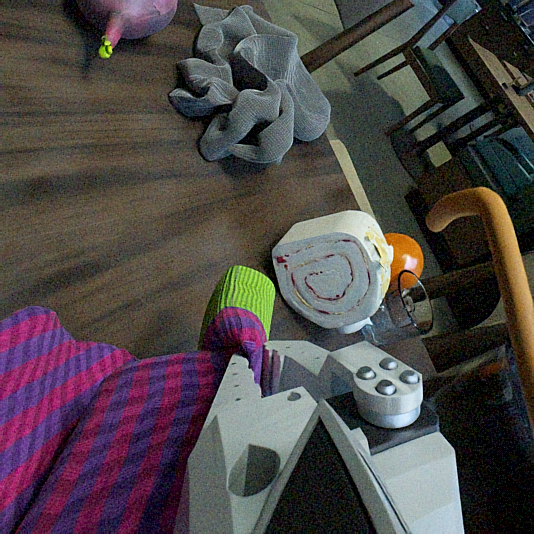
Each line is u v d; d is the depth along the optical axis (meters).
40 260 0.247
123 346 0.254
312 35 2.687
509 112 3.433
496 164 2.210
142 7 0.347
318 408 0.111
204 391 0.197
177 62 0.412
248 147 0.378
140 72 0.378
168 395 0.201
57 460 0.206
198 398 0.197
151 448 0.192
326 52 1.023
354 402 0.147
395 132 2.753
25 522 0.196
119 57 0.370
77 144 0.298
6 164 0.262
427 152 3.049
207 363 0.201
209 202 0.353
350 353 0.161
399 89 3.399
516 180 2.160
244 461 0.124
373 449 0.128
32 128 0.283
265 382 0.192
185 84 0.412
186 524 0.119
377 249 0.327
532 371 0.055
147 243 0.295
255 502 0.110
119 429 0.199
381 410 0.135
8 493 0.207
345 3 1.079
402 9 0.992
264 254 0.366
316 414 0.110
